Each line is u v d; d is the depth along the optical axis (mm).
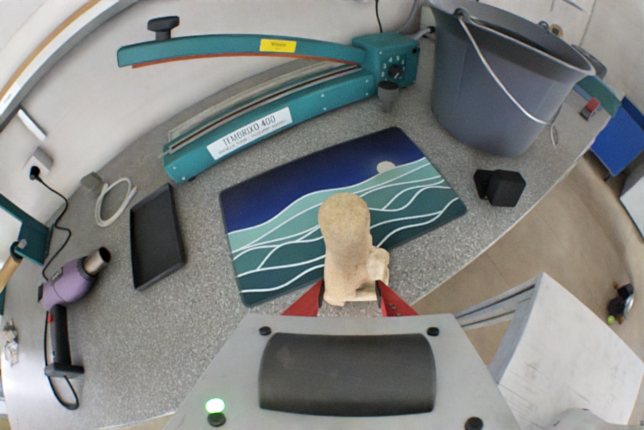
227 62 536
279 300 303
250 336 105
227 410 62
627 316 711
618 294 810
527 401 185
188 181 427
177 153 379
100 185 472
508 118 278
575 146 354
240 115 396
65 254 409
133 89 448
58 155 418
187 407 60
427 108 437
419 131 407
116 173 501
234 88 575
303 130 442
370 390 61
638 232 917
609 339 175
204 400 64
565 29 789
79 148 456
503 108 269
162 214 396
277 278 314
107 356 284
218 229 365
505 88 239
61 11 121
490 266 1132
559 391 175
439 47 294
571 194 1224
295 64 593
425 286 286
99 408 238
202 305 312
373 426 56
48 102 299
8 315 354
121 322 311
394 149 388
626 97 790
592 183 1226
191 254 352
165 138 520
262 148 434
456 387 65
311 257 321
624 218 1016
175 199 411
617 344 164
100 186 473
